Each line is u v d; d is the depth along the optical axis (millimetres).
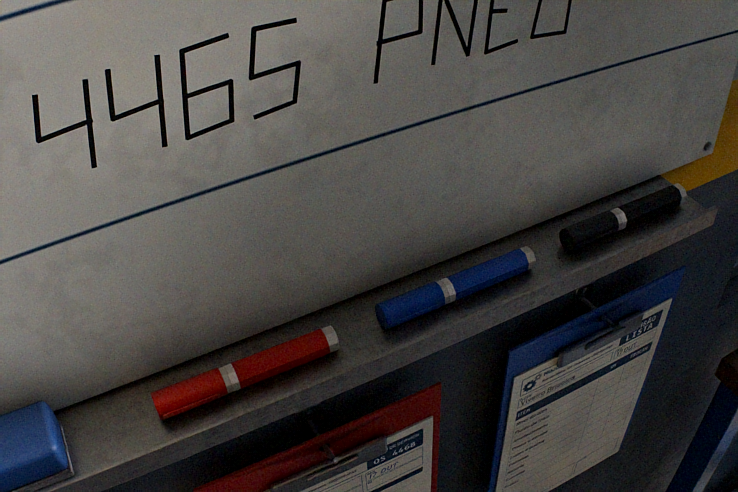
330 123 427
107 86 347
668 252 747
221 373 459
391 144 460
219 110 387
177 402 446
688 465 1126
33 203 364
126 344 453
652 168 617
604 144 564
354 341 500
